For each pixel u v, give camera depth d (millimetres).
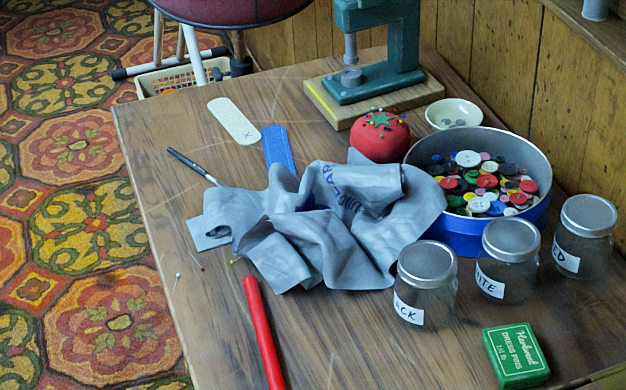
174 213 945
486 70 1118
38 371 1749
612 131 875
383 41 1458
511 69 1052
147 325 1835
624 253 908
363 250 846
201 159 1017
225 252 894
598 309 806
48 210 2144
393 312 819
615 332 783
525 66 1016
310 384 759
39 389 1713
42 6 3010
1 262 2006
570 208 818
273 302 837
